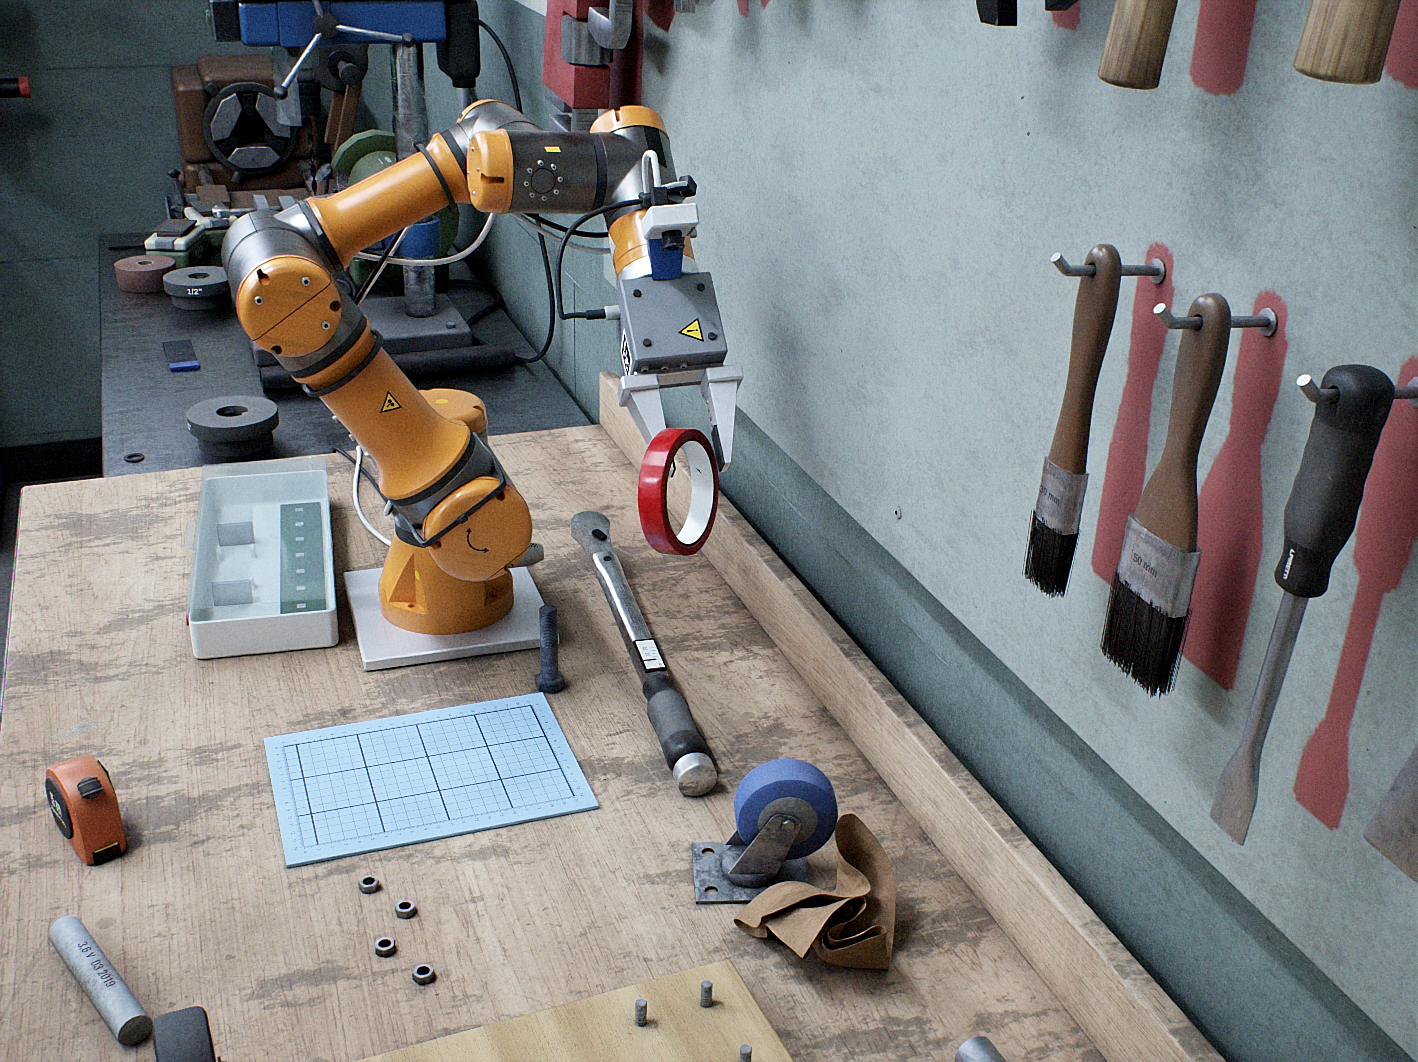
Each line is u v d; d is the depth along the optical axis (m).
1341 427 0.627
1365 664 0.697
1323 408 0.634
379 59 3.425
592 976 1.021
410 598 1.410
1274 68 0.703
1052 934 1.007
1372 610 0.688
